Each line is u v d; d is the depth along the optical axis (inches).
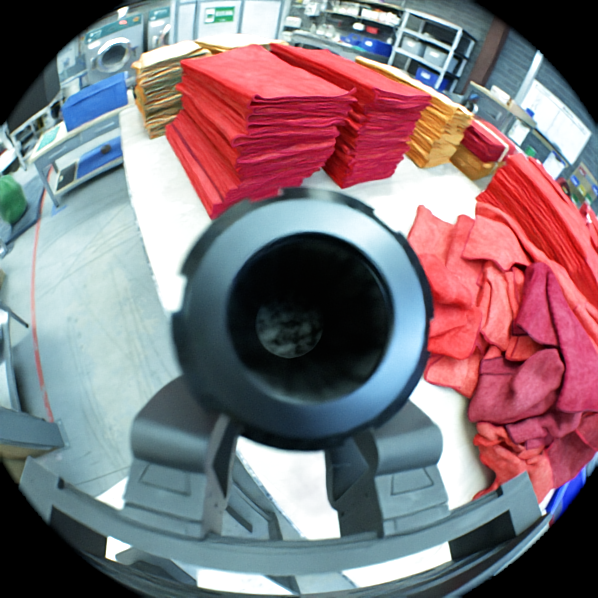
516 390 10.52
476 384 13.99
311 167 18.37
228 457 3.02
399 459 1.99
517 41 35.19
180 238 17.02
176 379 2.70
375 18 81.45
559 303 11.15
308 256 2.45
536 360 10.57
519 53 40.36
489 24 39.60
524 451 9.70
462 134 26.50
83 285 49.39
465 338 14.13
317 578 28.22
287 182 18.82
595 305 19.53
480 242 17.20
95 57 58.21
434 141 23.56
